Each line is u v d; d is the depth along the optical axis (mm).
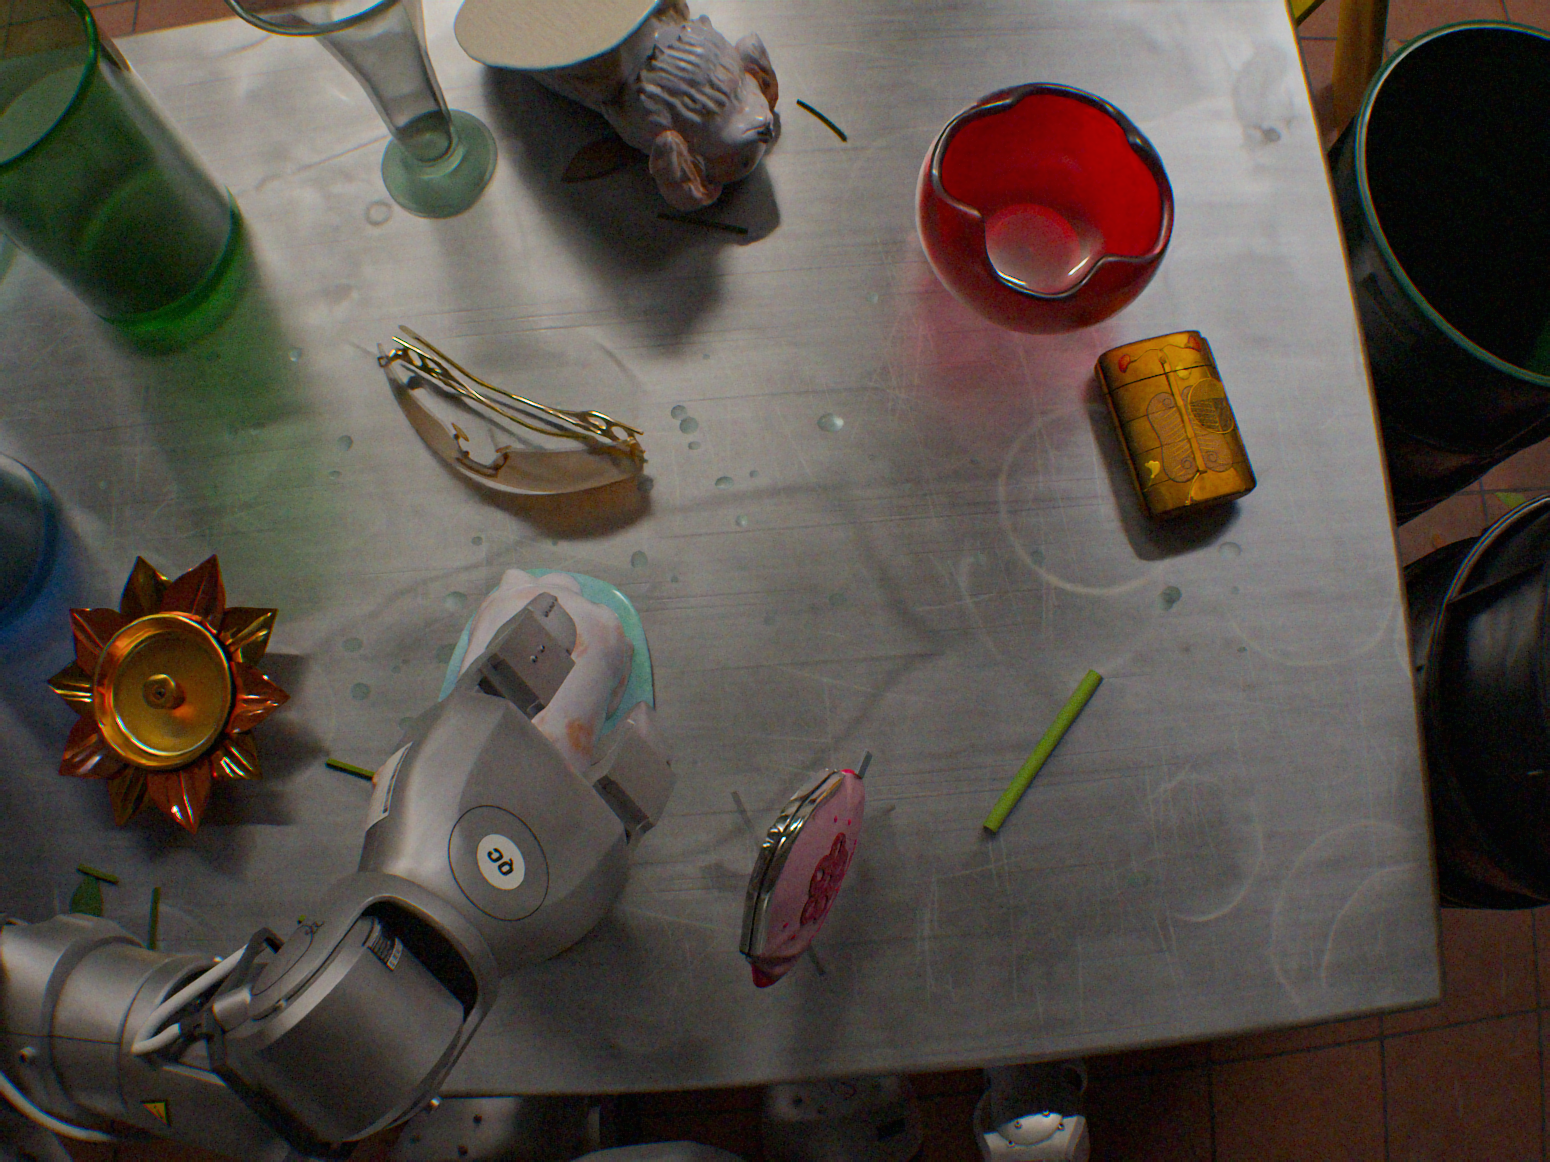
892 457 731
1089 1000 681
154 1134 439
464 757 457
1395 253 1119
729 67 700
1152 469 706
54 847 696
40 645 716
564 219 757
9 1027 415
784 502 727
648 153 719
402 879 416
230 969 419
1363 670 710
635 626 710
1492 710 706
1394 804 697
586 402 738
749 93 718
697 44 689
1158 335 743
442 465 732
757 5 781
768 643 715
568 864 466
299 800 701
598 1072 676
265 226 758
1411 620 847
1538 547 682
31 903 690
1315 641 713
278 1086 381
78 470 733
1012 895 691
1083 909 690
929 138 764
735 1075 676
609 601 712
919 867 694
